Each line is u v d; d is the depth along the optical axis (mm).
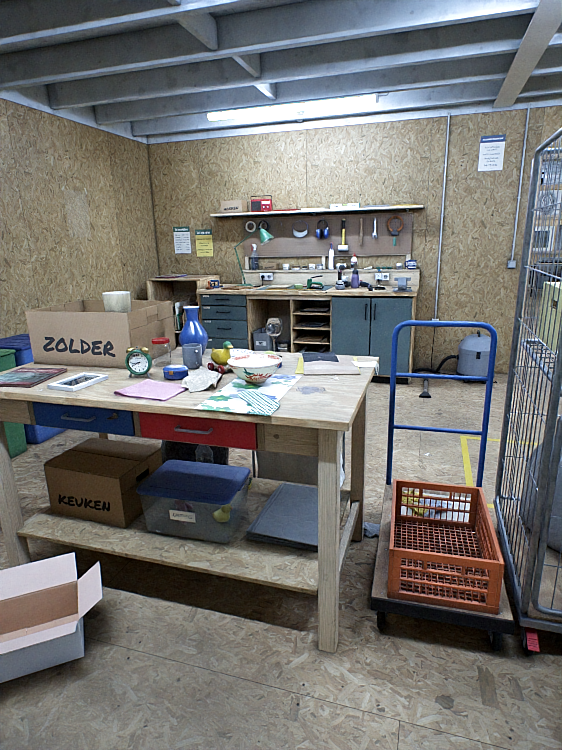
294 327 4765
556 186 11033
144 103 4340
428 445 3271
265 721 1427
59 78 3275
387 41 3143
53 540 1938
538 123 4224
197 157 5222
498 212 4505
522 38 2928
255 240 5257
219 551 1832
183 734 1395
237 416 1462
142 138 5250
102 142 4643
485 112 4320
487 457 3074
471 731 1383
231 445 1562
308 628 1763
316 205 4985
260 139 4971
